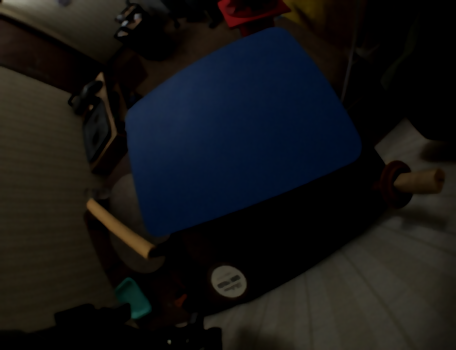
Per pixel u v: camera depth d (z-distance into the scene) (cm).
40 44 59.3
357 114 92.6
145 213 20.2
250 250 27.5
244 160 17.1
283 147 16.1
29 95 48.1
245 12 47.5
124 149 85.8
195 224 18.0
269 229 26.9
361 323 8.1
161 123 20.5
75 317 7.2
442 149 15.2
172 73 138.2
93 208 30.6
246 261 27.5
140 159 21.1
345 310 10.9
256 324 17.8
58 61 84.0
